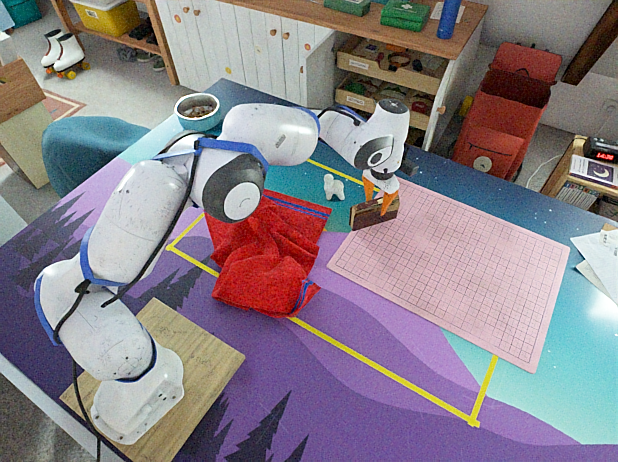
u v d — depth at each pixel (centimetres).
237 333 102.7
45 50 333.5
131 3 301.0
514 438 86.9
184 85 286.7
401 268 113.8
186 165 63.9
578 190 171.1
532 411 90.3
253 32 222.6
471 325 103.0
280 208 127.9
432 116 169.8
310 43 209.6
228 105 162.5
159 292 110.2
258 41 225.5
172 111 277.9
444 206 127.8
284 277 107.0
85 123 199.5
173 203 60.8
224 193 59.8
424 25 192.3
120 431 85.6
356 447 86.4
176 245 119.9
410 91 236.6
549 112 258.0
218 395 93.1
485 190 132.3
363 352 99.3
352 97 224.6
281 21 208.6
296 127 69.7
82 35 348.4
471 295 108.3
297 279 107.6
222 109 160.9
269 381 95.2
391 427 88.7
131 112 277.9
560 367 96.3
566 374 95.2
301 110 76.0
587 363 96.7
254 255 116.2
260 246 118.3
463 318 104.2
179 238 121.4
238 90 169.0
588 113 246.4
